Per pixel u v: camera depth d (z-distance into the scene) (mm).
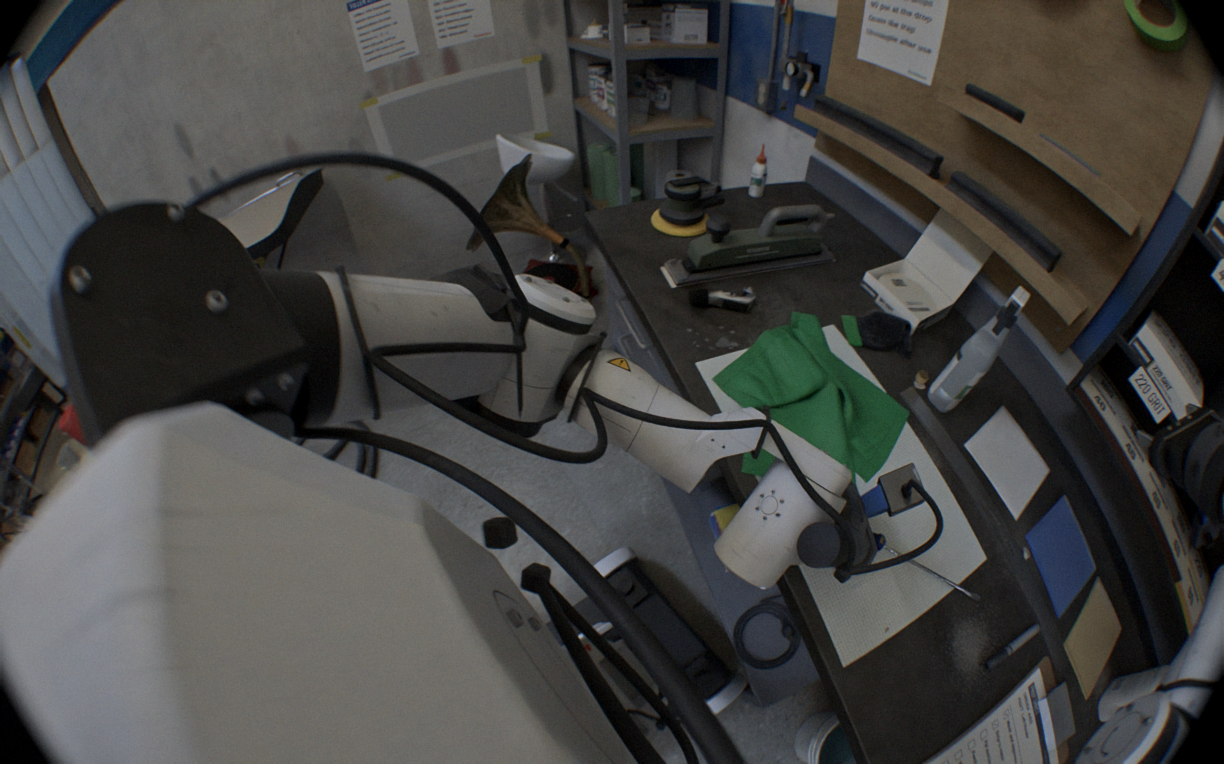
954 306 716
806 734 787
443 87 1530
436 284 261
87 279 51
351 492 69
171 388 73
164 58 674
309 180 1382
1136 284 268
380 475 1523
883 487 332
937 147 611
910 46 531
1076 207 346
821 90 880
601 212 979
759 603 973
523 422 330
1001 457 479
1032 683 242
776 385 607
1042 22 221
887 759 257
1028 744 180
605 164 1834
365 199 1814
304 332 150
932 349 645
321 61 1173
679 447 301
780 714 902
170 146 1010
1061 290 375
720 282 782
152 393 67
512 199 1499
